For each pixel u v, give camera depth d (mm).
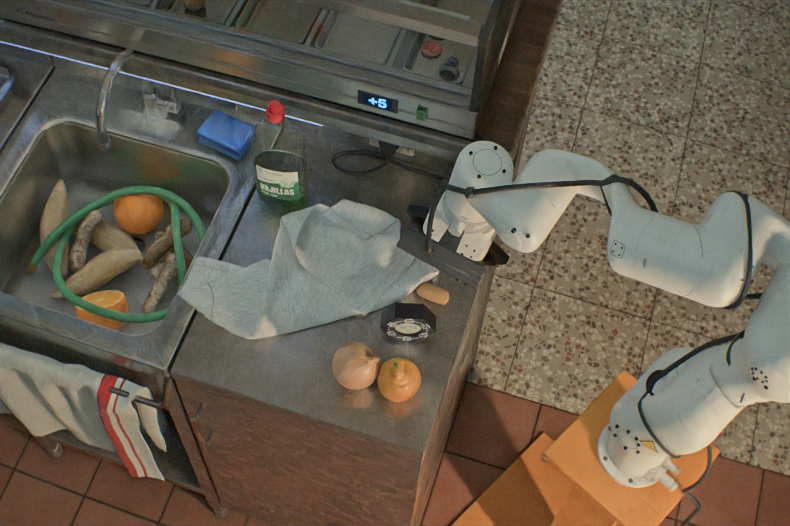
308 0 1500
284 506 2098
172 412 1840
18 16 1742
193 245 2005
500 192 1267
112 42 1725
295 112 1710
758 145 3037
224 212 1810
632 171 2963
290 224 1764
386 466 1697
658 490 1637
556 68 3160
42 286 1944
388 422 1612
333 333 1689
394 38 1677
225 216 1803
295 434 1705
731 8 3344
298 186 1756
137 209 1937
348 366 1583
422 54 1705
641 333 2687
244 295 1717
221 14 1738
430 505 2424
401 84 1620
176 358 1655
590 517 1848
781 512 2438
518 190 1271
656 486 1641
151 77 1751
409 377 1585
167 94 1931
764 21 3321
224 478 2066
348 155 1880
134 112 1922
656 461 1581
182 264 1890
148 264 1928
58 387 1769
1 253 1868
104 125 1699
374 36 1722
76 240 1944
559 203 1279
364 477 1780
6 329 1773
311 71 1631
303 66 1633
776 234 1153
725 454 2516
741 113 3101
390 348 1679
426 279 1716
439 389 1645
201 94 1897
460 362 1912
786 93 3155
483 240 1418
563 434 1683
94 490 2406
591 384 2605
